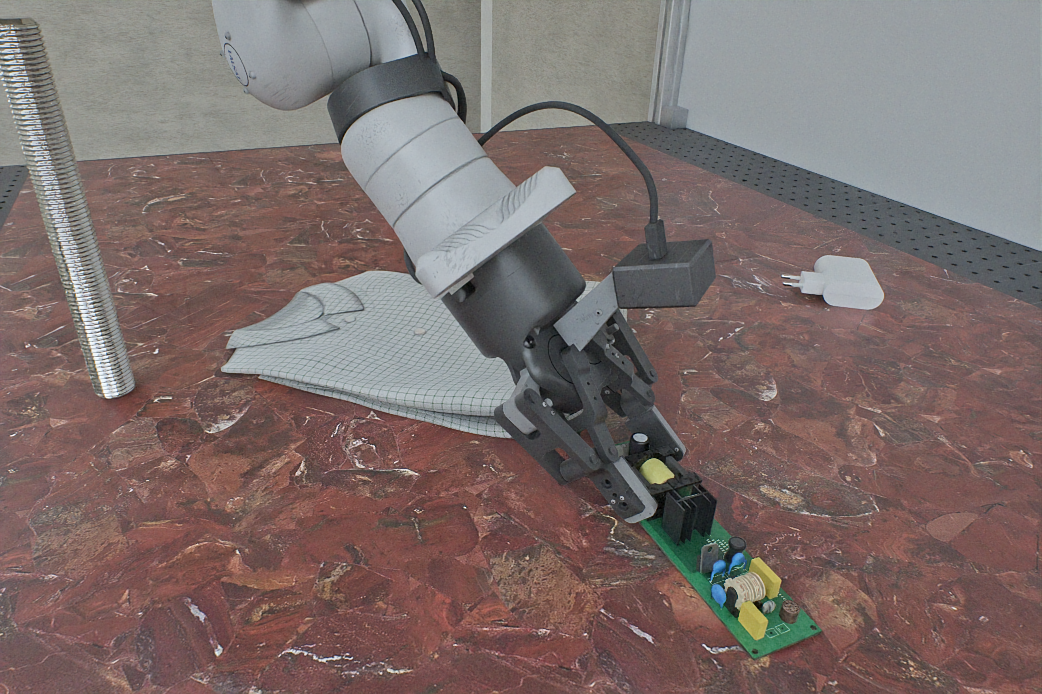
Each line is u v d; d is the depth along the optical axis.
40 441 0.473
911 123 0.966
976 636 0.356
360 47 0.401
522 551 0.398
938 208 0.952
